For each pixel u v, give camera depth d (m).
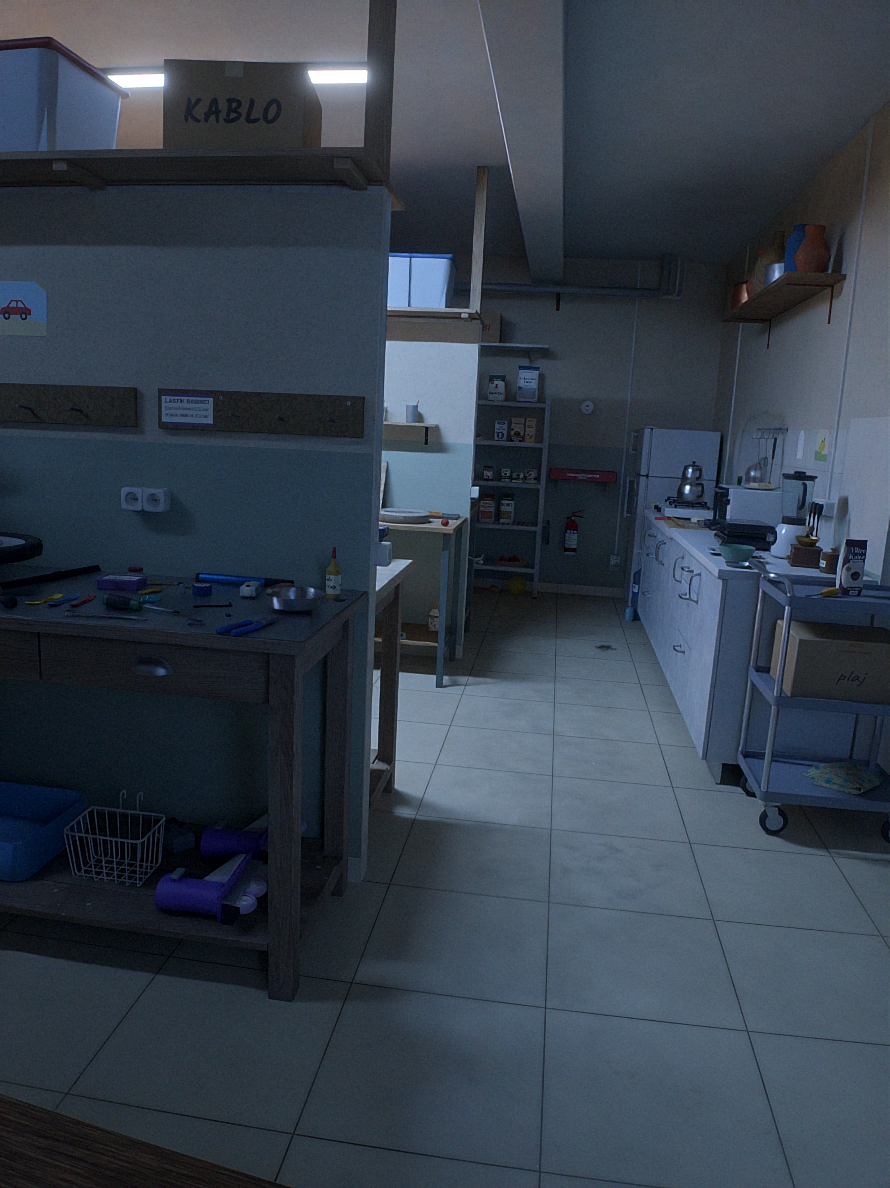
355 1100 1.694
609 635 5.886
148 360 2.321
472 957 2.195
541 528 6.943
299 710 1.871
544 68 2.778
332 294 2.222
